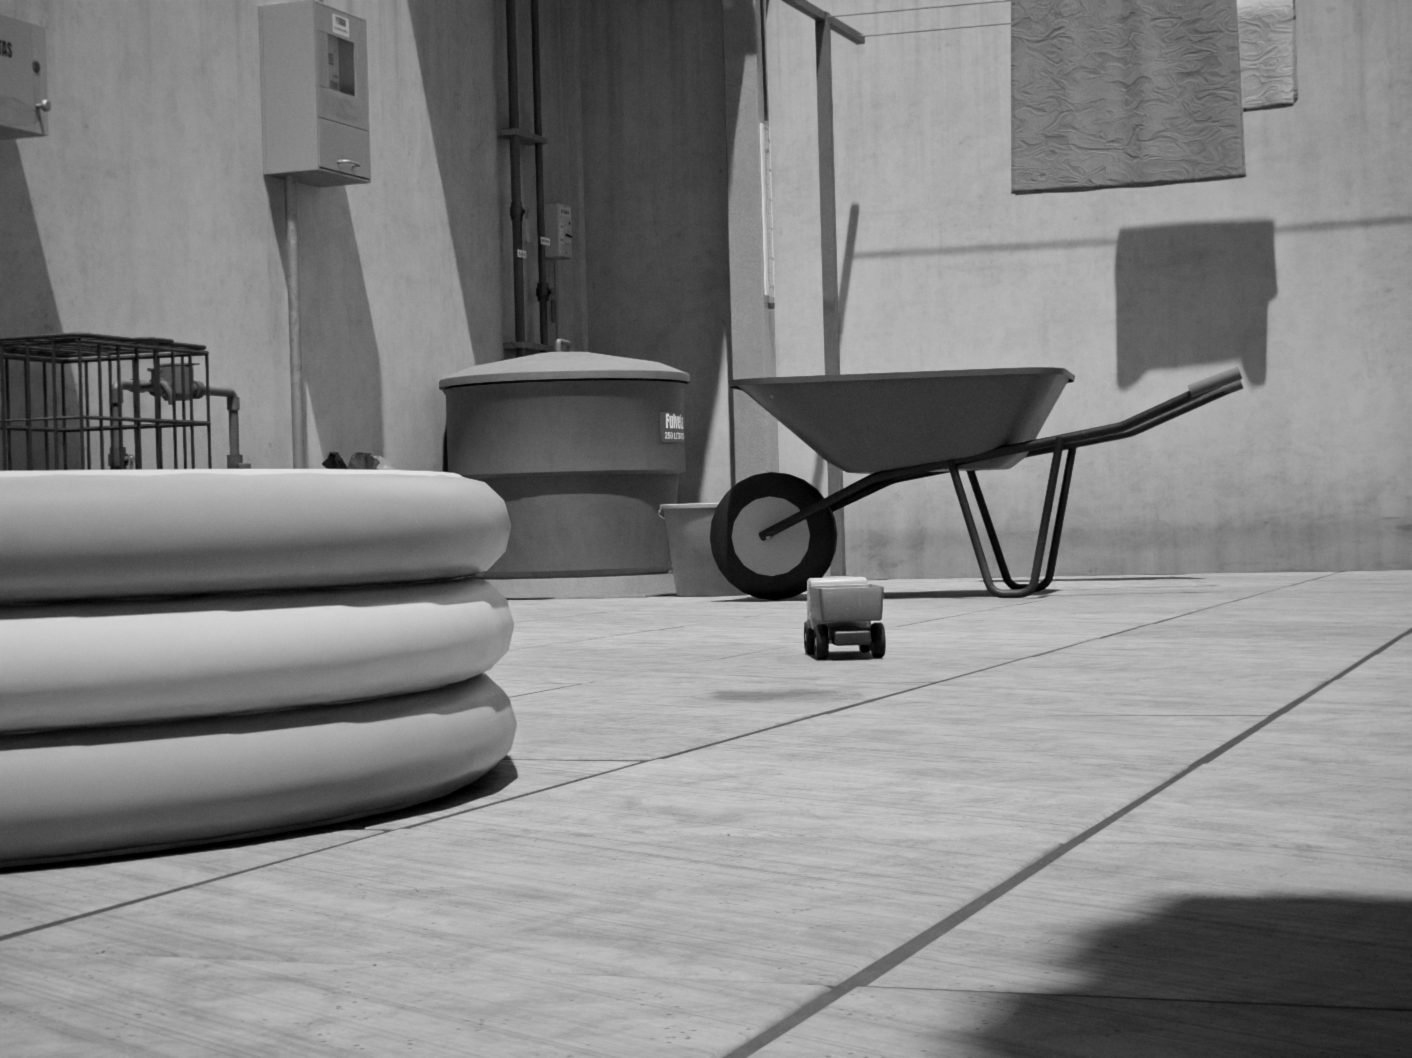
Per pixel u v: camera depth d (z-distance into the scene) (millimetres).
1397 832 1615
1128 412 7964
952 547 8179
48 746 1627
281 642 1733
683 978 1181
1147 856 1535
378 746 1815
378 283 7252
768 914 1353
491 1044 1032
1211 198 7858
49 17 5761
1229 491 7853
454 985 1167
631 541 7276
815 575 6444
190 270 6302
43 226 5719
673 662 3802
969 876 1471
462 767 1939
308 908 1422
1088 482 8014
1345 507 7726
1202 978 1142
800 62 8340
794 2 7380
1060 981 1144
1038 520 8074
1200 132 6920
